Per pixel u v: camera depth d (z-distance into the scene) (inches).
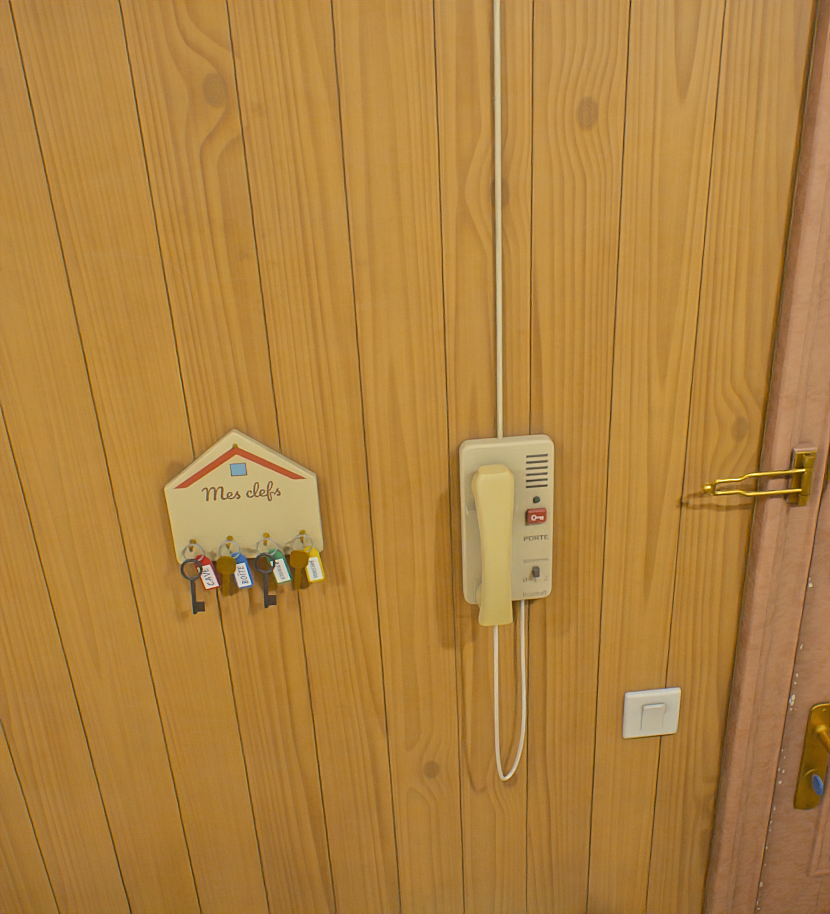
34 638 48.25
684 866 61.78
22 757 51.37
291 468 45.41
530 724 54.89
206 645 49.74
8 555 46.06
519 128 40.42
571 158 41.24
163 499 45.81
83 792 52.93
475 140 40.41
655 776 57.95
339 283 42.33
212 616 49.02
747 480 49.53
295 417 44.83
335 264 41.94
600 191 42.02
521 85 39.68
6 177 38.71
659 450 48.09
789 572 51.91
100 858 55.19
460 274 42.85
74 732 51.09
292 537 47.04
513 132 40.46
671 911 63.54
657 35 39.50
